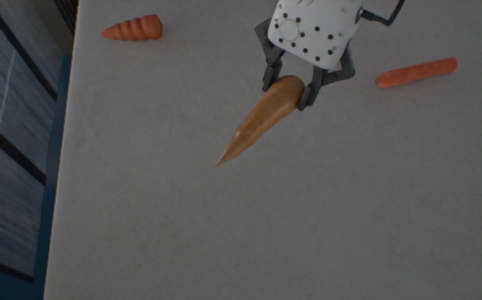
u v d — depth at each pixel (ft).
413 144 2.925
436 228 2.651
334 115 3.055
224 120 3.071
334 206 2.741
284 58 3.315
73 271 2.614
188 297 2.519
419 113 3.036
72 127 3.093
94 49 3.424
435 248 2.596
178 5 3.615
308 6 1.651
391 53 3.293
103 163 2.950
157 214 2.762
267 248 2.632
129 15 3.588
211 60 3.328
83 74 3.314
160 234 2.700
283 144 2.965
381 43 3.343
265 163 2.900
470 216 2.676
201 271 2.583
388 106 3.077
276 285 2.528
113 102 3.183
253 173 2.870
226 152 1.787
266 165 2.893
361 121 3.024
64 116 6.296
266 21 1.833
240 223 2.712
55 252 2.671
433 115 3.025
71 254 2.664
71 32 5.937
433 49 3.300
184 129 3.049
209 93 3.185
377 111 3.059
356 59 3.279
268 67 1.919
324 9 1.627
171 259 2.625
